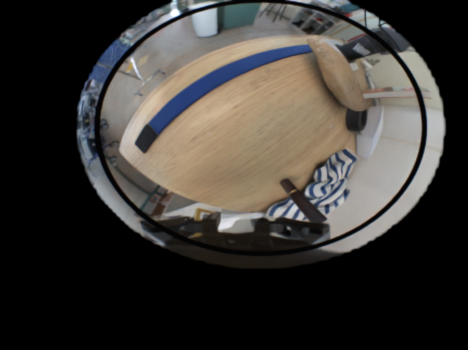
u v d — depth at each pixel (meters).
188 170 0.089
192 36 0.429
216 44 0.584
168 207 0.217
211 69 0.075
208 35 0.476
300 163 0.140
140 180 0.523
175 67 0.538
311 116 0.124
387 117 0.228
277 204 0.140
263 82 0.095
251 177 0.117
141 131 0.059
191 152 0.087
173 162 0.081
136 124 0.056
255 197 0.132
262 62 0.087
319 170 0.147
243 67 0.083
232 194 0.116
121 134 0.400
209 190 0.102
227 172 0.105
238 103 0.092
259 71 0.090
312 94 0.118
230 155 0.101
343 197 0.096
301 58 0.101
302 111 0.118
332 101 0.135
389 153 0.141
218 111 0.088
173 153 0.080
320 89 0.121
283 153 0.123
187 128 0.081
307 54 0.102
